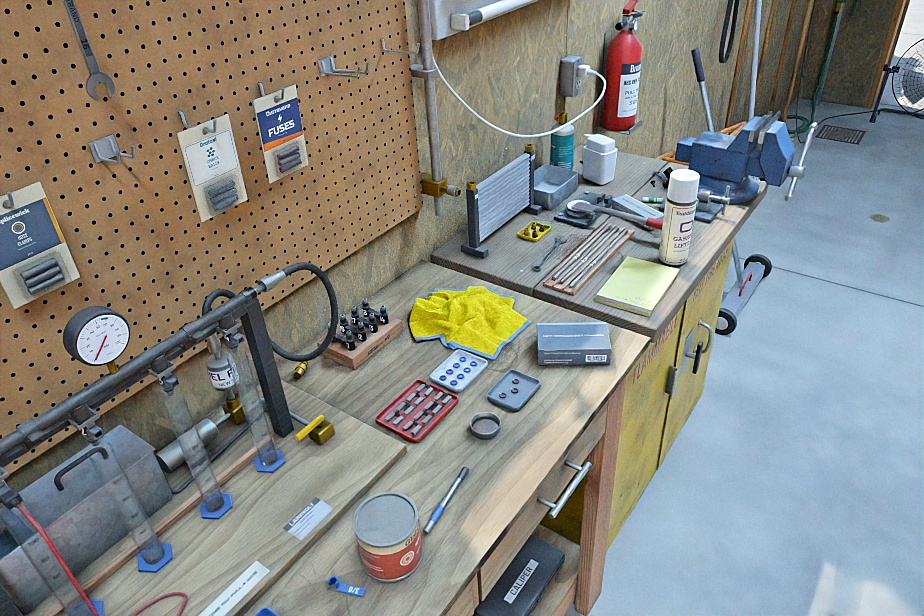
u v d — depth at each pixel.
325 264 1.379
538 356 1.329
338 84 1.260
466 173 1.740
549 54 1.901
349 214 1.392
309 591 0.965
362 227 1.438
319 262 1.363
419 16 1.347
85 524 0.968
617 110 2.210
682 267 1.607
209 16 1.009
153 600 0.941
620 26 2.059
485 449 1.168
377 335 1.396
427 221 1.663
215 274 1.161
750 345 2.761
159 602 0.942
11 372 0.930
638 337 1.399
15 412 0.951
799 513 2.096
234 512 1.062
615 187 1.968
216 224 1.132
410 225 1.611
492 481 1.111
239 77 1.083
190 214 1.085
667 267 1.593
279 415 1.160
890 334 2.777
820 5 4.687
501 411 1.242
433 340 1.422
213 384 1.153
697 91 3.083
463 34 1.556
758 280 3.044
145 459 1.019
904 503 2.108
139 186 1.000
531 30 1.787
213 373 1.132
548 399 1.262
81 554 0.978
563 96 2.044
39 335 0.946
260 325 1.060
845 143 4.352
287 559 0.989
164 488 1.066
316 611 0.940
